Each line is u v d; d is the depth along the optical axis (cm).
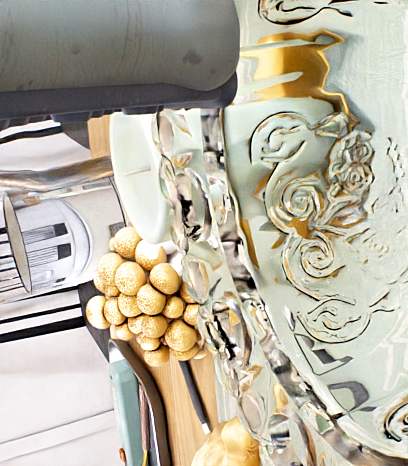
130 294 55.4
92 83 5.6
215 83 6.8
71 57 5.2
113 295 57.7
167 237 37.6
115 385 85.6
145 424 84.5
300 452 52.9
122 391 85.7
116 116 39.1
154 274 53.9
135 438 88.7
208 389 67.3
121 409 86.7
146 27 5.9
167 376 77.5
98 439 299.2
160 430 81.3
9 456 284.3
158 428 81.0
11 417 279.7
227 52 6.8
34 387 278.9
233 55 7.0
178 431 78.8
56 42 5.1
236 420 57.6
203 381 68.0
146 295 53.9
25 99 5.0
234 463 57.6
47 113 5.2
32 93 5.1
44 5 5.0
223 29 6.8
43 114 5.2
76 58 5.3
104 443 301.1
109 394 293.2
